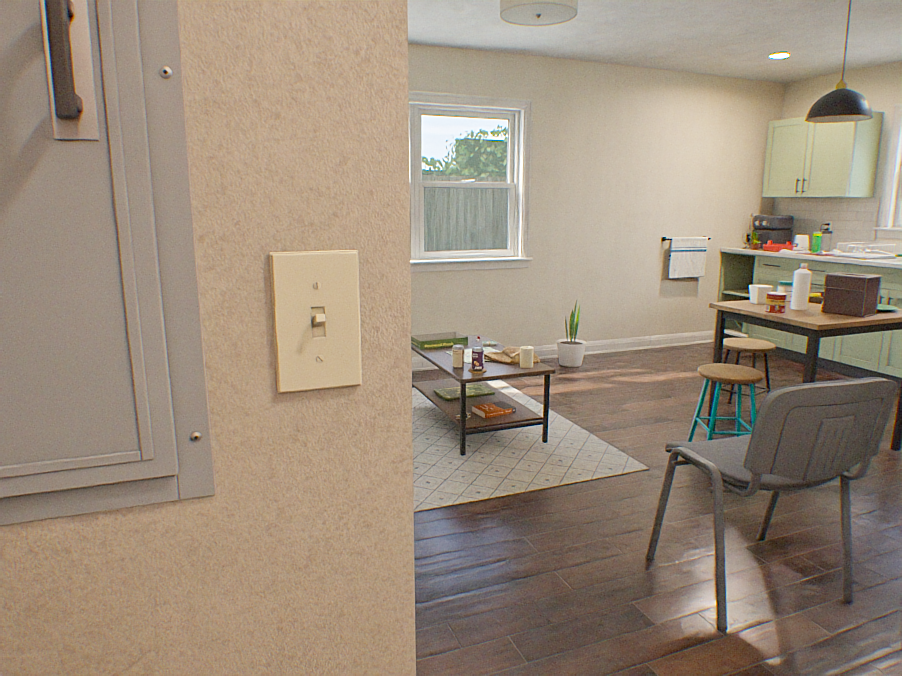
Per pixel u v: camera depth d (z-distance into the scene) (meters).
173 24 0.427
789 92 5.743
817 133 5.167
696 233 5.741
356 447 0.542
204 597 0.519
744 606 2.035
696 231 5.736
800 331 3.001
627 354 5.529
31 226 0.415
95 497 0.469
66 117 0.384
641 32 4.142
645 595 2.101
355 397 0.533
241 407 0.500
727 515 2.645
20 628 0.471
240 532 0.520
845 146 4.944
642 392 4.405
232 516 0.515
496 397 3.775
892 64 4.838
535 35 4.243
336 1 0.466
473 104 4.735
